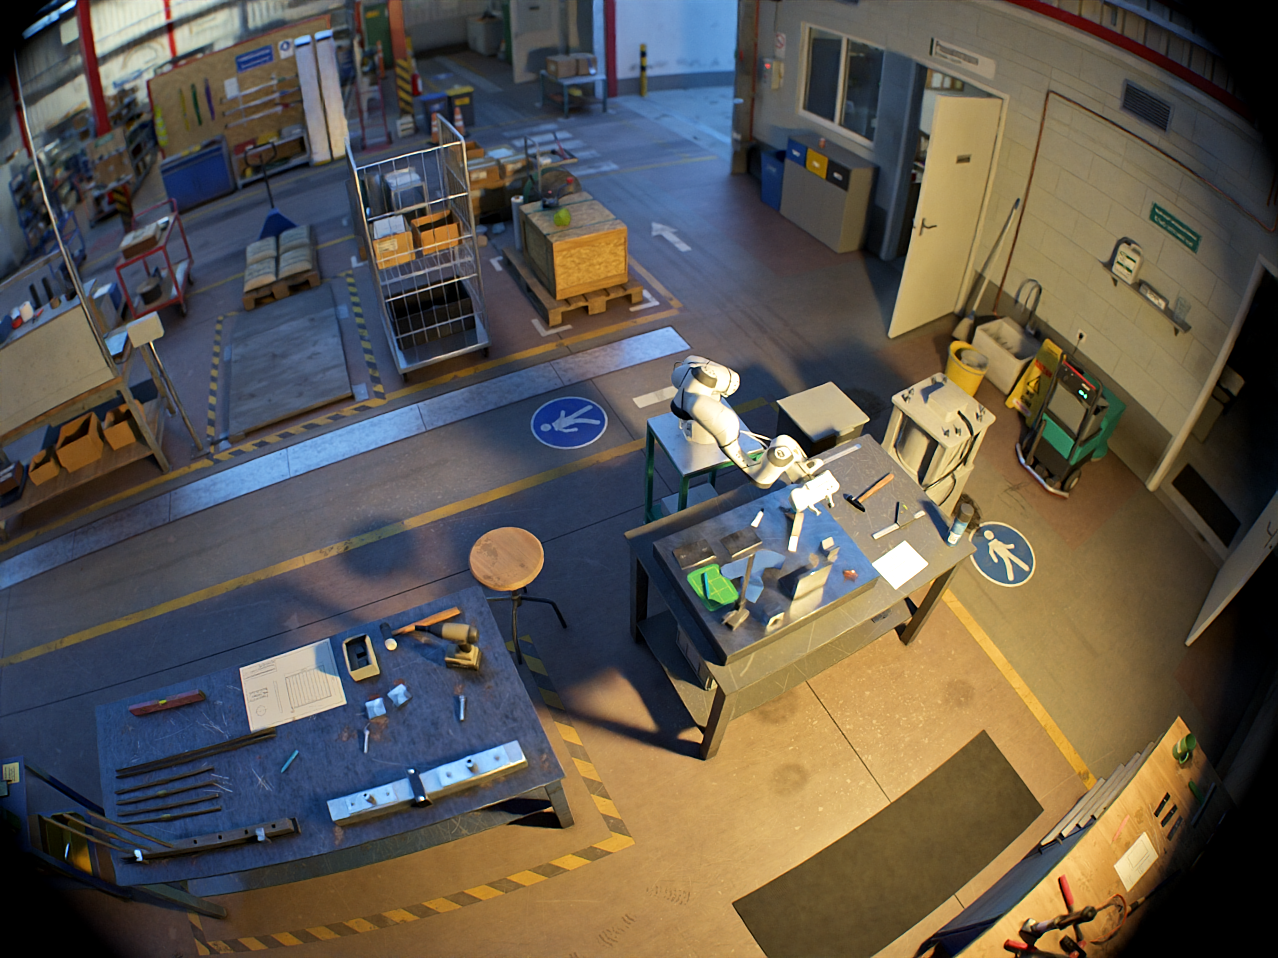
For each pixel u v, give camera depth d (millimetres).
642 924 2172
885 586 2436
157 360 3601
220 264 6357
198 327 5412
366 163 8261
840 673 3009
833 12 5072
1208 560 3215
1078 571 3311
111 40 9562
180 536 3615
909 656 3043
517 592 3037
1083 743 2518
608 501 3842
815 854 2353
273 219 6204
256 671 2184
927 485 3160
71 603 3149
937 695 2866
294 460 4105
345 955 1963
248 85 7441
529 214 5100
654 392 4522
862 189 5586
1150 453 3679
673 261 5820
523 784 1941
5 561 3319
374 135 9287
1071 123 3407
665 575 2508
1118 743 2462
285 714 2067
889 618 2978
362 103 10015
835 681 2980
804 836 2426
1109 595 3155
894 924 2048
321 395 4490
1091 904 1288
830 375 4647
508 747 1980
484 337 4737
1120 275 3405
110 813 1619
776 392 4513
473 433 4262
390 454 4136
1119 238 3425
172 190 7464
